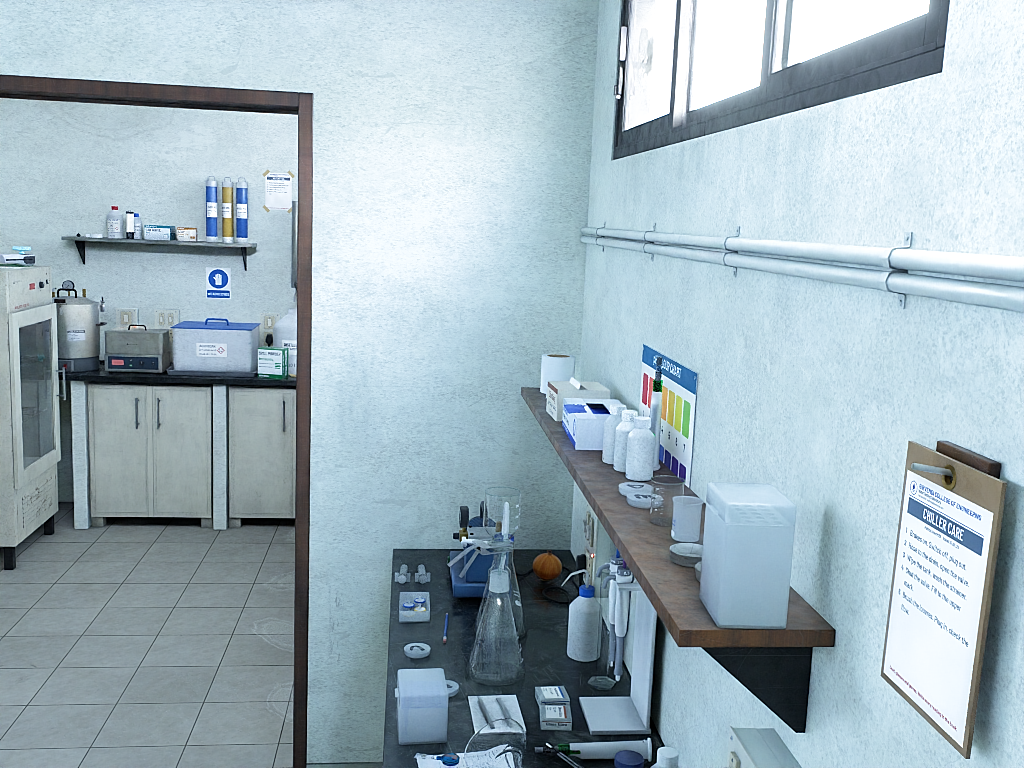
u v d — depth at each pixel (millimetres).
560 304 2964
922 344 1019
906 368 1051
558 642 2402
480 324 2948
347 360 2924
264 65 2771
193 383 5566
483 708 2033
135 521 5707
